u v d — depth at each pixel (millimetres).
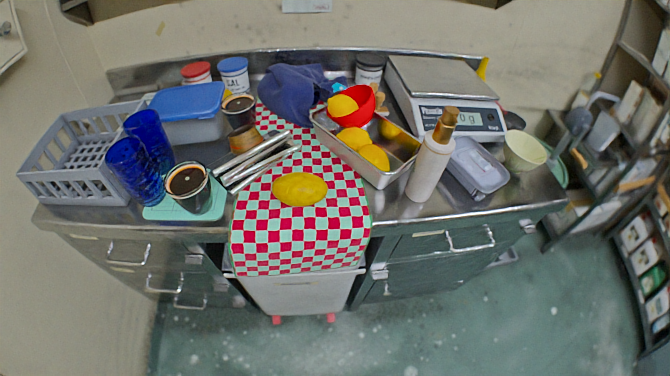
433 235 580
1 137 346
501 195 512
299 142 619
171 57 772
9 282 318
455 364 937
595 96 634
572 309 1011
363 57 742
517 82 908
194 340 1014
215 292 825
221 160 552
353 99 612
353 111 552
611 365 650
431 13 720
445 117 373
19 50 326
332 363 979
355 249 500
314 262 512
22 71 393
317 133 590
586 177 1012
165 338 1000
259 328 1082
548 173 559
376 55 757
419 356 983
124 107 555
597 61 787
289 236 461
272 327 1088
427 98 635
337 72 850
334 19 734
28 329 329
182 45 747
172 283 762
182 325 1057
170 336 1011
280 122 673
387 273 750
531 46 782
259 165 523
